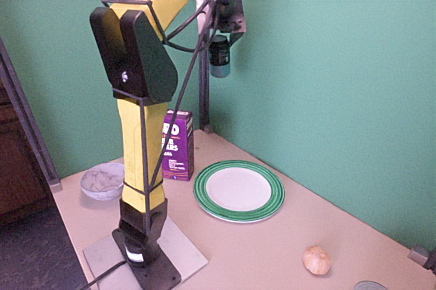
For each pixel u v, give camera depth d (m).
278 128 0.754
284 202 0.693
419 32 0.432
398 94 0.487
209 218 0.635
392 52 0.471
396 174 0.539
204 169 0.782
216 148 0.923
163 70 0.342
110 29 0.320
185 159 0.705
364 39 0.500
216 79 0.900
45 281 1.179
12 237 1.381
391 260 0.546
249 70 0.765
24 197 1.272
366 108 0.541
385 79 0.495
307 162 0.714
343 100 0.575
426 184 0.502
